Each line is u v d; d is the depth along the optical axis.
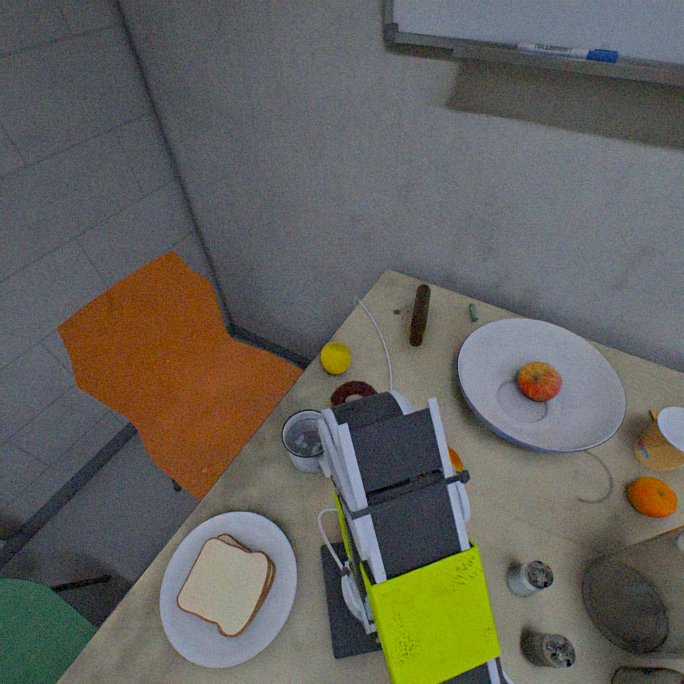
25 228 0.919
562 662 0.421
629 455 0.659
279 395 1.098
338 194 0.956
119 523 1.309
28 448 1.149
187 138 1.095
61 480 1.301
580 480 0.634
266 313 1.568
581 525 0.589
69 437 1.263
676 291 0.698
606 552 0.564
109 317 0.876
